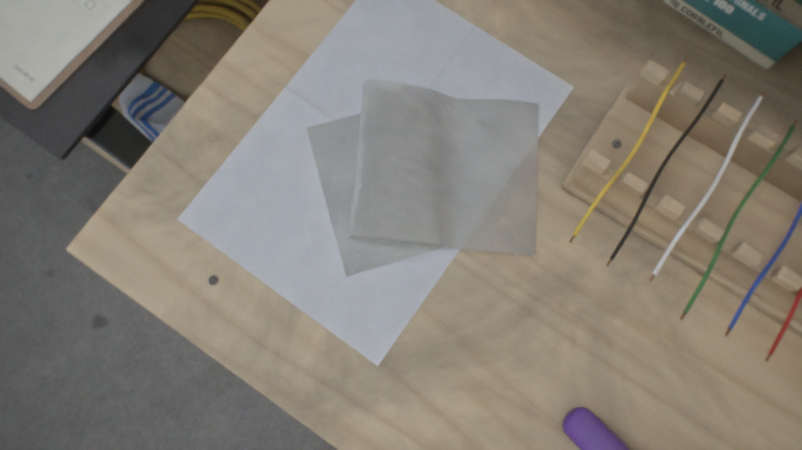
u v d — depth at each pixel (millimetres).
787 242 516
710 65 566
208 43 1376
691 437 493
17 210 1496
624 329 513
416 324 515
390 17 580
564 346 510
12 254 1472
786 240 472
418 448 493
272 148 551
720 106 489
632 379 503
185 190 543
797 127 552
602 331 512
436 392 502
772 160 487
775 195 525
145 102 1287
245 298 521
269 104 561
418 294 520
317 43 574
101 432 1378
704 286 520
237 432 1375
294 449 1366
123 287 524
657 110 498
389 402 501
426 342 511
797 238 517
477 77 565
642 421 496
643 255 527
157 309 519
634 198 487
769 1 513
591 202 529
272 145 551
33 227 1486
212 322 516
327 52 572
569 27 576
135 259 529
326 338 513
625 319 514
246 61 571
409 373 506
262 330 515
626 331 512
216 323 516
